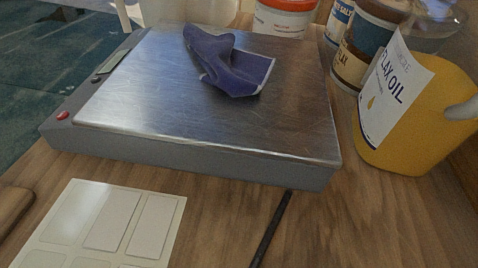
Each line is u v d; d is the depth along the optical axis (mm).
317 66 406
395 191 342
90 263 242
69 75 1828
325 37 645
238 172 306
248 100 325
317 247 278
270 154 269
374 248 284
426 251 288
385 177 358
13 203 265
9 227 251
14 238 252
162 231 270
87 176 308
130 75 336
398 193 341
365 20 416
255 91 315
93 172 313
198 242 268
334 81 517
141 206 288
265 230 285
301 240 281
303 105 330
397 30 336
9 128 1433
